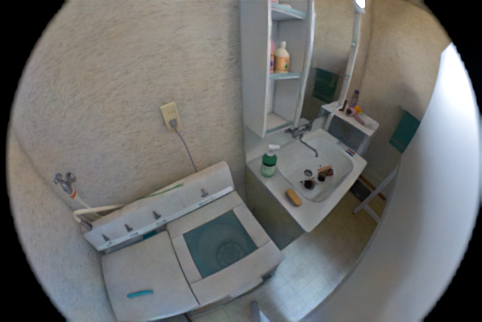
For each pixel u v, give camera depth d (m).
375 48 0.747
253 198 0.983
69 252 0.168
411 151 0.479
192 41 0.320
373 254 0.268
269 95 0.620
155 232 0.475
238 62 0.449
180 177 0.639
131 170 0.461
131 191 0.510
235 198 0.581
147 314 0.213
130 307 0.208
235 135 0.675
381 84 0.919
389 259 0.173
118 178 0.437
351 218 1.255
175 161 0.570
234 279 0.356
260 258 0.407
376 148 1.286
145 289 0.288
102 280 0.260
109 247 0.368
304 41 0.357
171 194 0.473
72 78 0.144
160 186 0.598
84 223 0.280
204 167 0.690
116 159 0.395
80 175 0.305
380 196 1.368
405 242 0.156
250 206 1.141
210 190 0.553
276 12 0.266
